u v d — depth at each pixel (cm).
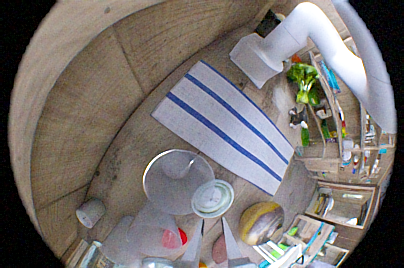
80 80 5.3
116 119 16.1
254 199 25.2
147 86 19.1
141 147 19.6
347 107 51.2
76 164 9.3
